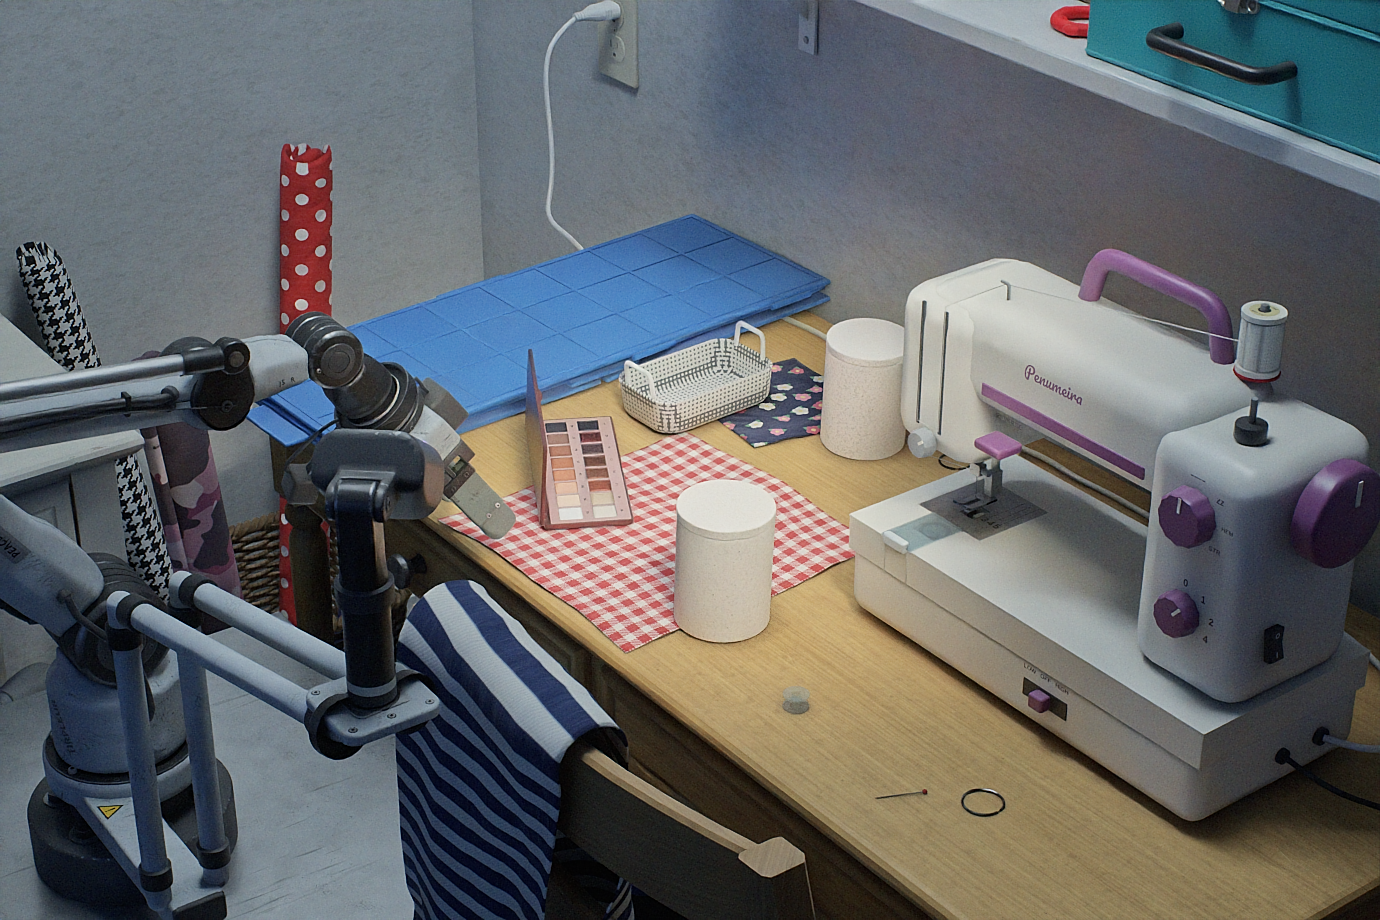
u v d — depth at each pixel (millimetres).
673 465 2087
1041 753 1712
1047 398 1665
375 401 1819
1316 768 1696
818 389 2216
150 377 1660
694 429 2149
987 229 2156
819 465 2090
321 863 1862
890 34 2187
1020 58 1748
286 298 2689
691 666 1810
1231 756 1614
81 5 2491
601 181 2664
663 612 1873
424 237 2871
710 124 2461
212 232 2692
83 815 1802
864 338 2076
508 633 1532
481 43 2790
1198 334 1978
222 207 2687
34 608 1719
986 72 2097
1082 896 1570
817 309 2402
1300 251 1862
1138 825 1637
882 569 1826
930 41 2145
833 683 1790
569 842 1622
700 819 1398
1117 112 1980
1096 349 1644
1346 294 1837
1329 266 1843
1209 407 1582
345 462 1343
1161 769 1626
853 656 1823
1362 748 1664
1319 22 1533
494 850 1561
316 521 2326
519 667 1500
